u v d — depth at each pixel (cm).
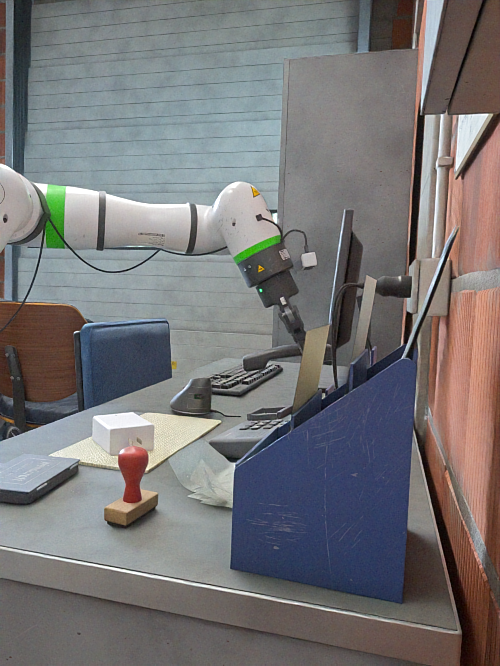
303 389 45.1
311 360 46.1
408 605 39.5
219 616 41.1
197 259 459.6
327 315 185.5
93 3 483.6
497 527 42.0
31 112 502.2
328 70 180.3
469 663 49.2
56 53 496.3
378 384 39.3
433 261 79.0
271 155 441.7
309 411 47.8
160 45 469.6
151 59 468.1
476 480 51.5
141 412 98.6
